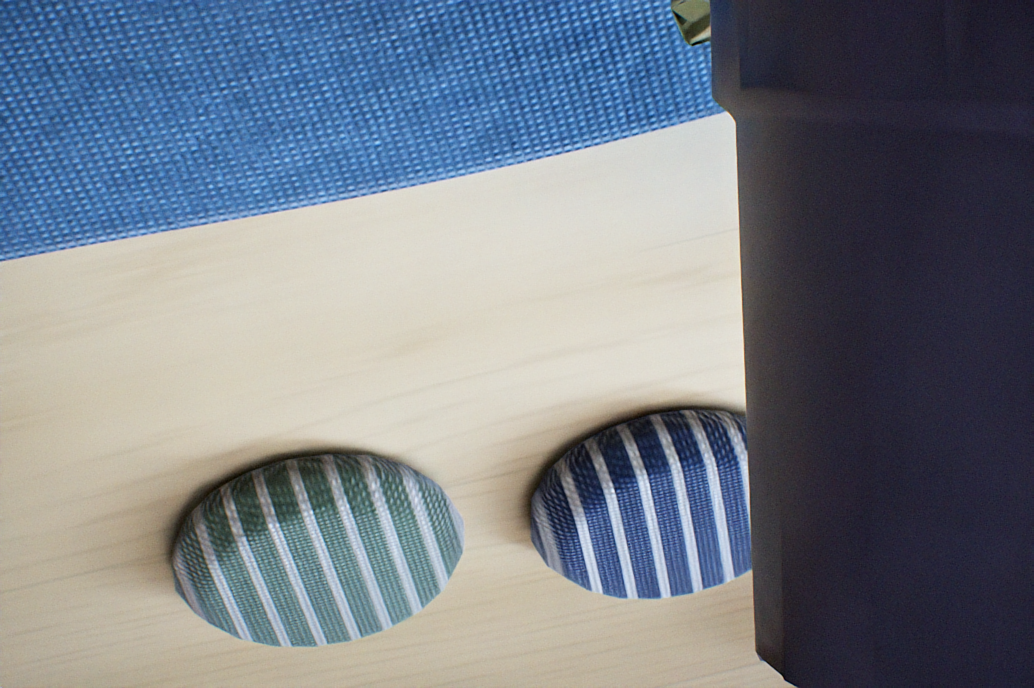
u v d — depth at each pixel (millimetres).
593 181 386
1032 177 234
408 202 380
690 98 375
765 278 267
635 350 420
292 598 428
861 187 248
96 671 457
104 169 360
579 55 363
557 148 376
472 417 424
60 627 444
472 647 478
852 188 249
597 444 430
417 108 364
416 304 399
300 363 404
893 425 249
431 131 368
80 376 394
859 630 258
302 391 409
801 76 250
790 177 259
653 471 425
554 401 426
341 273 389
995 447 242
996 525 244
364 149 368
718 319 419
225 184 367
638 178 388
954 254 241
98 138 355
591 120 373
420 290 396
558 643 484
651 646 492
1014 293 238
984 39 232
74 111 350
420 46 355
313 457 420
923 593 250
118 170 360
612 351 419
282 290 389
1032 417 239
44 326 384
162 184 364
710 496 433
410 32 353
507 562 459
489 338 409
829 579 261
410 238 387
